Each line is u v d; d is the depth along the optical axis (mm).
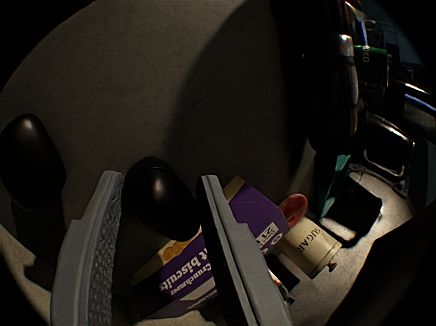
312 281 307
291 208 226
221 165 147
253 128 148
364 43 199
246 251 57
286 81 144
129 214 119
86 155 85
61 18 298
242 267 50
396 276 108
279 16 105
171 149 117
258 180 185
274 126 162
